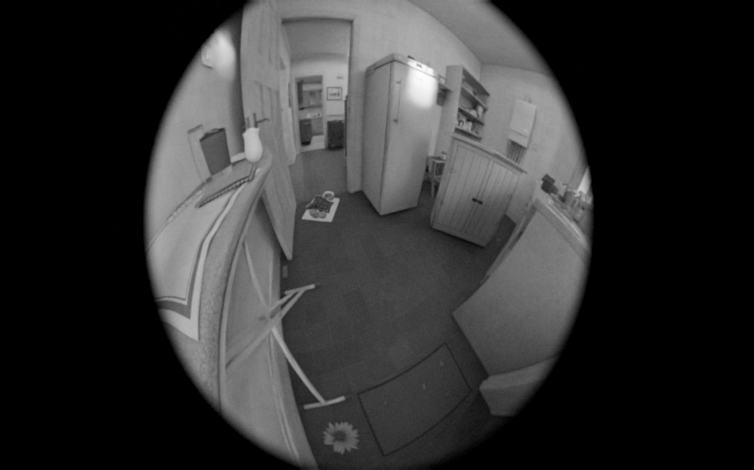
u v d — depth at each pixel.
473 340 0.581
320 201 1.656
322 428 0.272
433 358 0.587
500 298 0.440
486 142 1.981
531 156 1.135
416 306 0.871
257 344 0.177
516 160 1.432
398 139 1.115
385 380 0.519
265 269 0.758
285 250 1.007
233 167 0.279
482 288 0.557
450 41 0.987
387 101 0.942
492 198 0.977
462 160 0.974
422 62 1.092
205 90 0.158
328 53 2.212
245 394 0.151
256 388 0.215
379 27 0.790
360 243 1.292
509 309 0.378
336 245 1.257
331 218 1.515
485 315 0.521
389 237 1.366
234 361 0.095
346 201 1.784
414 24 0.800
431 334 0.711
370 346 0.675
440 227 1.404
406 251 1.245
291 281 0.945
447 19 0.656
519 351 0.257
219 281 0.068
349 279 1.021
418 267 1.119
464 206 1.166
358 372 0.553
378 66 0.883
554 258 0.187
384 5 0.591
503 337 0.377
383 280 1.029
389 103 0.927
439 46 1.042
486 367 0.430
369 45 0.921
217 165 0.199
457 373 0.478
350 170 1.759
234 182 0.171
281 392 0.318
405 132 1.099
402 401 0.413
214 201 0.142
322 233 1.354
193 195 0.143
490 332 0.468
